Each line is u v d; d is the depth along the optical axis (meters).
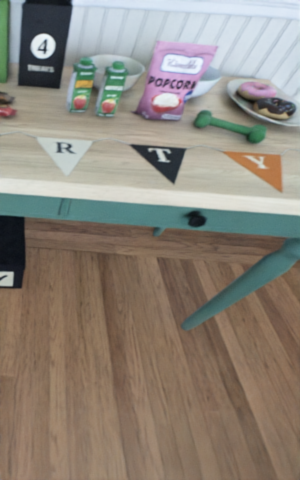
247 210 0.561
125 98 0.782
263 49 0.865
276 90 0.799
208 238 1.458
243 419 0.947
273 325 1.165
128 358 1.063
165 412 0.953
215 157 0.614
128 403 0.967
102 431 0.913
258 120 0.727
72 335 1.113
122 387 0.998
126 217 0.657
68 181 0.545
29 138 0.636
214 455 0.882
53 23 0.685
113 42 0.880
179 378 1.023
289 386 1.017
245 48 0.866
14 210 0.667
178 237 1.456
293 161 0.614
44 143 0.623
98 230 1.469
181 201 0.556
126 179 0.555
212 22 0.823
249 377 1.033
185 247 1.415
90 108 0.737
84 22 0.845
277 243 1.451
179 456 0.878
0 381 1.000
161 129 0.682
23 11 0.674
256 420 0.946
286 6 0.772
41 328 1.128
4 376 1.010
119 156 0.603
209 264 1.353
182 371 1.039
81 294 1.230
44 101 0.753
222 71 0.920
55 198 0.627
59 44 0.717
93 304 1.202
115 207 0.635
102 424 0.926
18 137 0.637
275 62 0.889
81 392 0.984
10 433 0.901
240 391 1.002
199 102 0.782
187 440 0.905
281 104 0.717
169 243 1.429
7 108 0.683
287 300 1.241
